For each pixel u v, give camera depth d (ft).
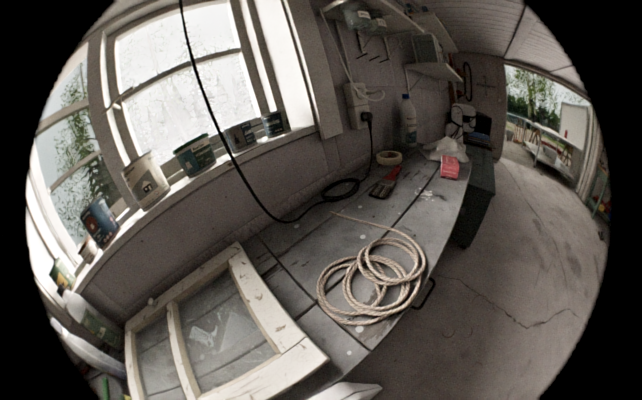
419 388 1.228
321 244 1.189
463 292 2.316
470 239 2.799
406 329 2.233
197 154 0.989
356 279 0.901
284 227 1.441
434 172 1.626
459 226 2.947
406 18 0.849
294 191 1.604
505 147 6.935
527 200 3.099
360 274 0.921
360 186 1.709
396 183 1.608
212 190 1.103
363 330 0.650
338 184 1.843
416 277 0.757
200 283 0.979
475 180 2.374
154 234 0.857
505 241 2.624
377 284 0.819
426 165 1.789
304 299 0.864
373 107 1.897
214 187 1.106
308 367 0.480
